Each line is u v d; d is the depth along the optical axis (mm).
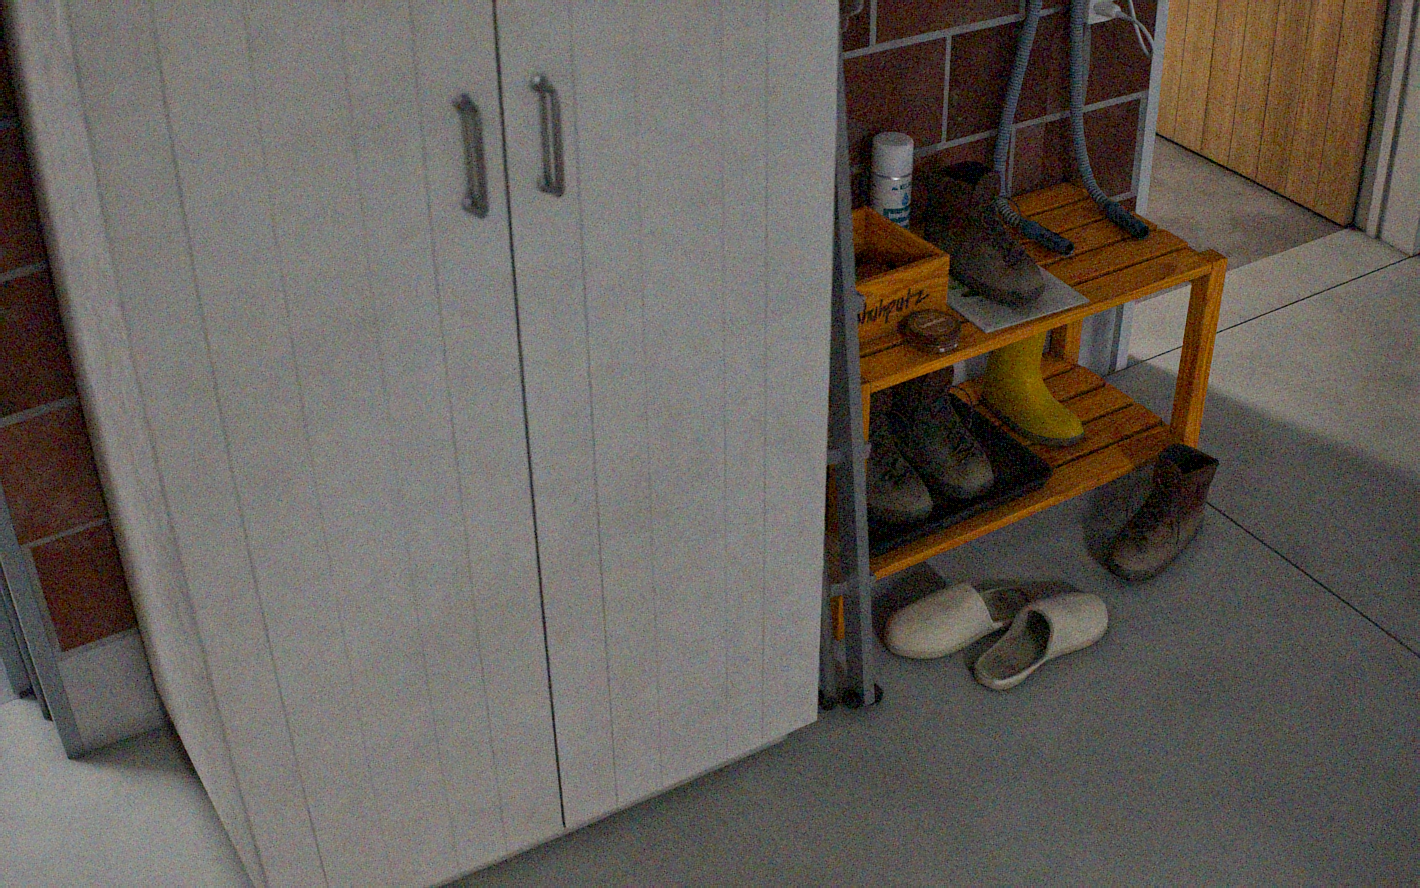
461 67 1575
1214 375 3244
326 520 1744
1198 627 2614
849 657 2442
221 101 1461
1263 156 3921
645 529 1994
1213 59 3954
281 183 1533
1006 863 2216
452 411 1764
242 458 1653
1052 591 2700
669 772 2233
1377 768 2329
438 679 1935
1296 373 3247
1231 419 3112
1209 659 2549
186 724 2174
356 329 1654
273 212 1543
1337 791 2295
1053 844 2242
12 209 1959
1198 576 2722
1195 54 3999
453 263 1678
